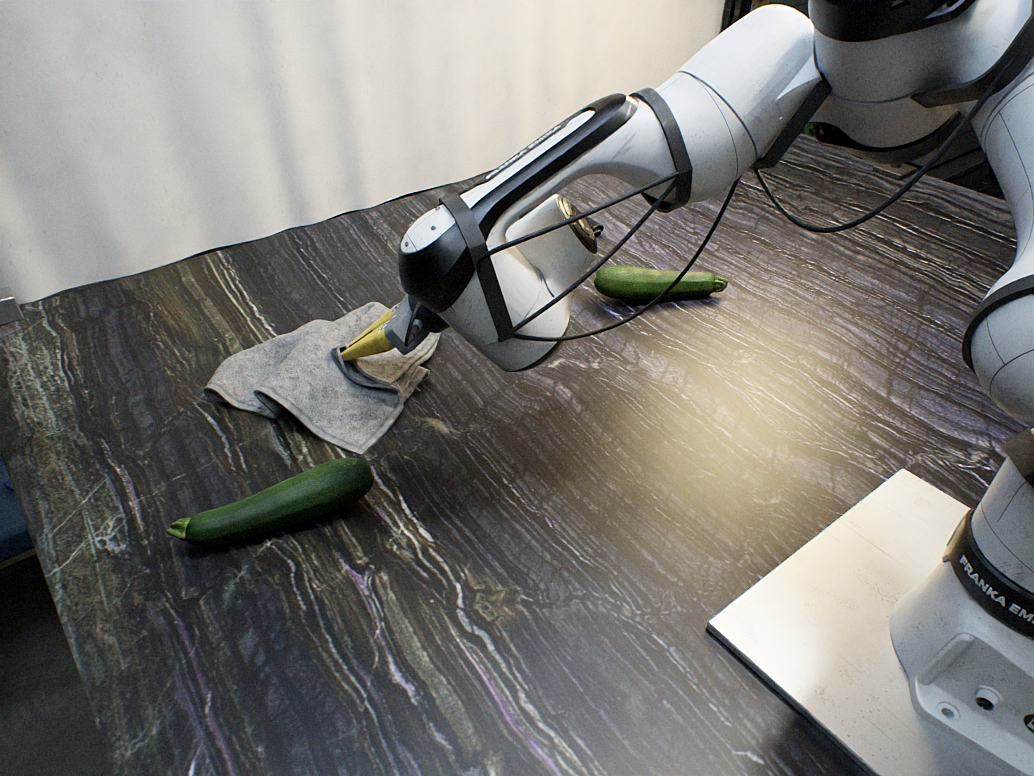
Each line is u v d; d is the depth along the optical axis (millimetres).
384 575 721
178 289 1127
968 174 3119
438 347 1019
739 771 582
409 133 1344
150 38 1024
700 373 981
